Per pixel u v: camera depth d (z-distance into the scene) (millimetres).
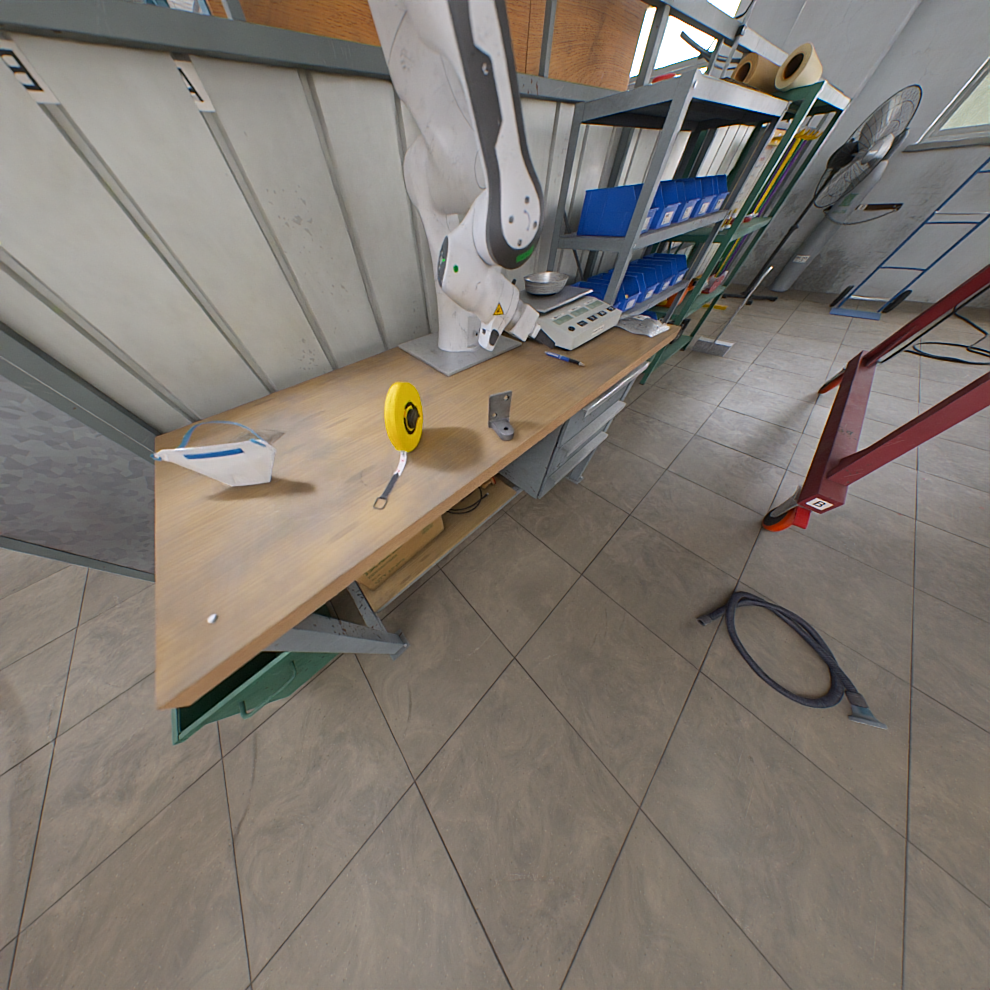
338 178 587
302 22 490
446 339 719
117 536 672
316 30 505
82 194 407
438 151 434
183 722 546
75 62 353
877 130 2100
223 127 453
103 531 647
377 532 359
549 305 700
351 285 719
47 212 397
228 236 527
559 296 750
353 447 489
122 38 351
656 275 1270
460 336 702
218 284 555
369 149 588
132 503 653
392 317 848
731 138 1606
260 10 457
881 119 2055
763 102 851
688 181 1002
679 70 3109
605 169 1081
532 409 533
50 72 347
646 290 1193
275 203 542
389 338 883
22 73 337
